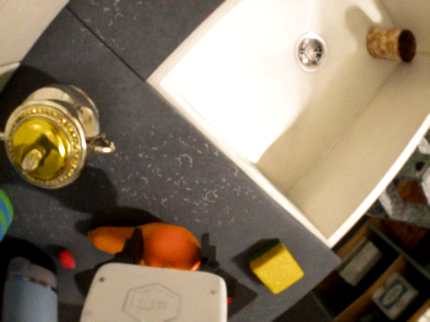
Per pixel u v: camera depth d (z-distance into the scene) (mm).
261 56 577
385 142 555
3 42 190
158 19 302
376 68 656
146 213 359
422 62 597
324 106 644
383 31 575
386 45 561
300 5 567
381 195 1005
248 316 469
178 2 302
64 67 289
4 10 152
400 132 537
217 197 377
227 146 421
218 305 172
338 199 557
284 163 657
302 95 622
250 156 630
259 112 608
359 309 1342
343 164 612
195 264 265
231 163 369
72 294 368
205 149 355
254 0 543
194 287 186
